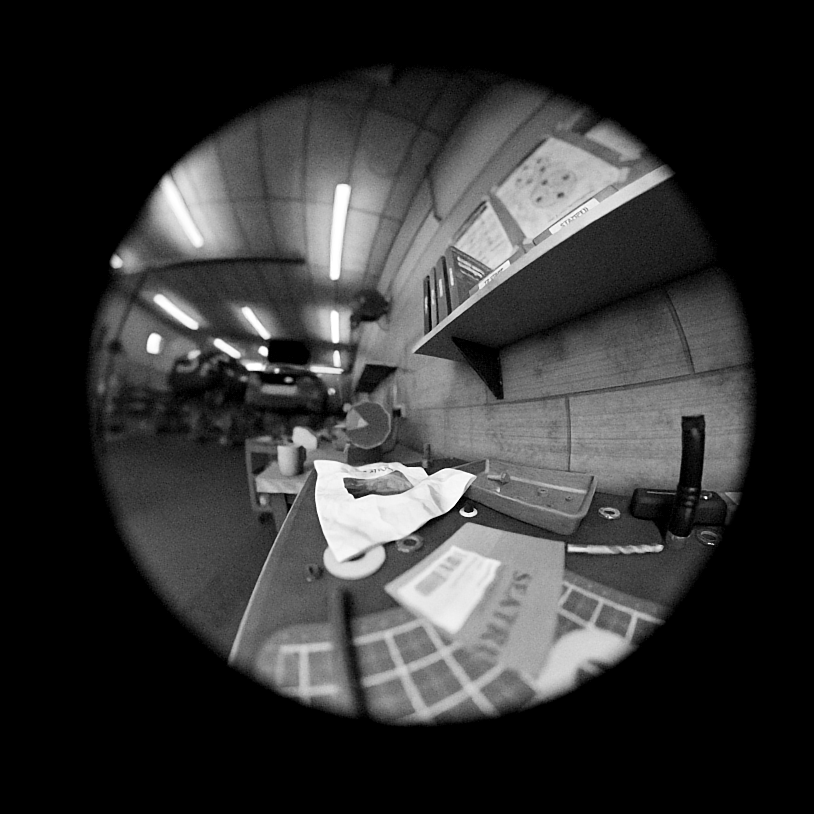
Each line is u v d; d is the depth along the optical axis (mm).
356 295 1527
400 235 1756
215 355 2427
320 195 1143
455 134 509
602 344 199
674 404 91
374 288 3249
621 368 171
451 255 338
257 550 619
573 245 107
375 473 351
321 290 3067
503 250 387
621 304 157
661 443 104
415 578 89
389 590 76
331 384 9921
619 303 159
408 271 1244
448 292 365
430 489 233
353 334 5349
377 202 1418
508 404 399
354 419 549
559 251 122
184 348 2988
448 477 265
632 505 92
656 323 109
